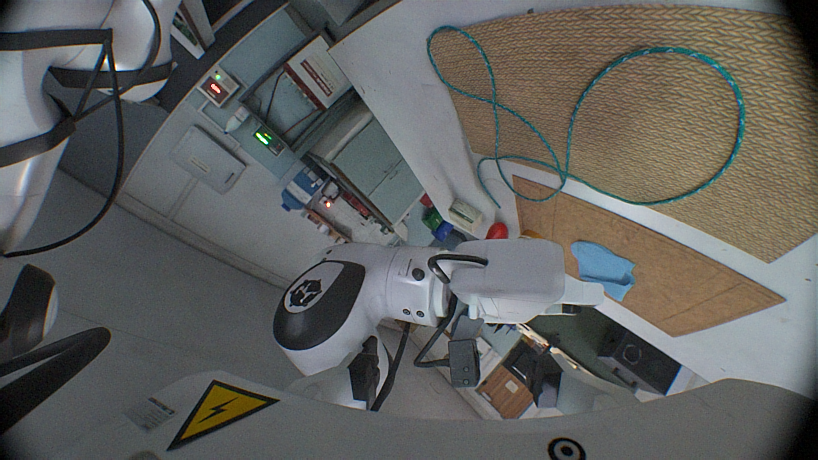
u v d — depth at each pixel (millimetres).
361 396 88
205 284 1542
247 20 1232
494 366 3636
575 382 61
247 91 1276
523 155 305
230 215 1873
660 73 99
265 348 1533
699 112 91
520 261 119
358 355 100
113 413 449
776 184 61
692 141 109
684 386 754
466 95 283
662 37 80
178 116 1276
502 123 284
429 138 477
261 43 1383
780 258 75
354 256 250
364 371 87
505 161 356
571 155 236
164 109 1189
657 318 300
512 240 128
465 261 131
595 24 110
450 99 324
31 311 89
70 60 86
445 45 234
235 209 1880
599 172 219
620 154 180
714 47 57
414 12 218
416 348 4482
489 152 362
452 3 180
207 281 1589
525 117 246
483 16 173
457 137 400
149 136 1197
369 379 93
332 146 1730
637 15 83
